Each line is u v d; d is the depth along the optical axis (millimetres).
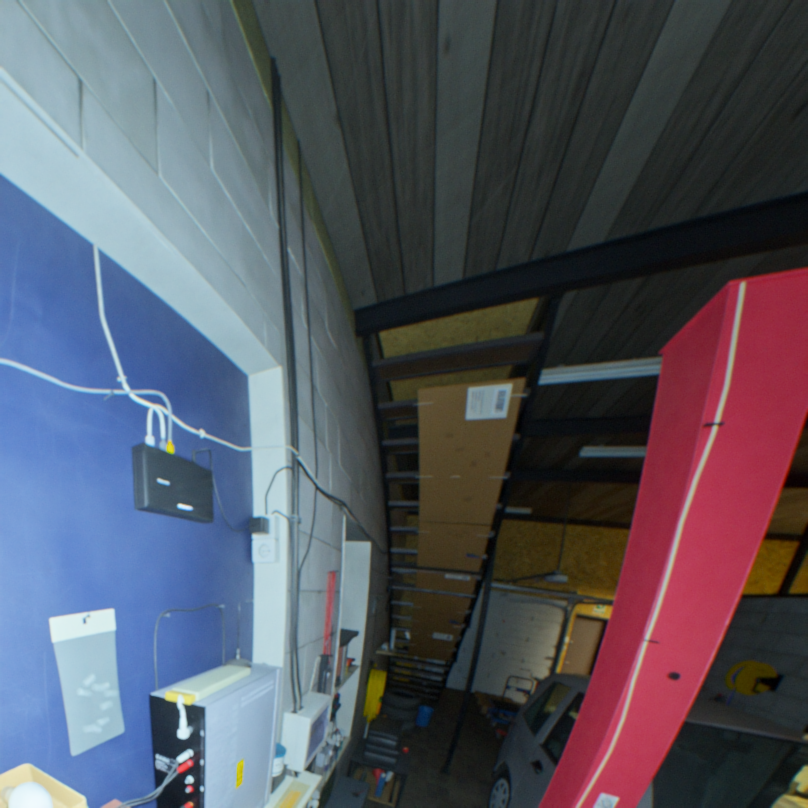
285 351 672
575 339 861
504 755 2310
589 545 3625
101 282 350
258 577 970
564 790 875
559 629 4407
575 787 806
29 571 451
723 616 399
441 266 763
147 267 365
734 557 351
